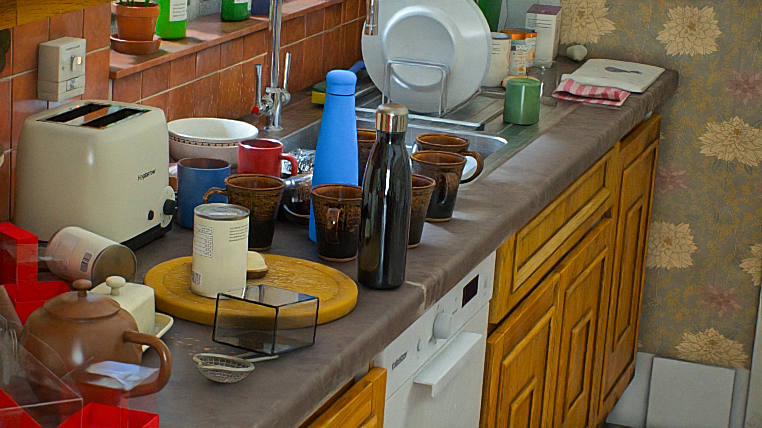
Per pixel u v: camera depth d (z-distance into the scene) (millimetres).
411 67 3787
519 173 3365
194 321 2433
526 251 3387
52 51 2849
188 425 2087
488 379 3243
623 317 4427
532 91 3778
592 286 4000
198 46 3396
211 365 2190
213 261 2459
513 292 3289
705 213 4568
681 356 4668
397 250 2610
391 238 2601
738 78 4470
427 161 3033
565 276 3710
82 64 2923
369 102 3911
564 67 4445
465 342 2996
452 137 3164
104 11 3048
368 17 3442
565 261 3746
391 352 2669
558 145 3612
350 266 2729
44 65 2859
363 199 2605
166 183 2780
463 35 3743
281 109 3559
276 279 2574
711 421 4658
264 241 2768
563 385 3855
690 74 4505
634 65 4474
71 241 2528
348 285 2569
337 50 4149
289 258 2676
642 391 4722
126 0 3306
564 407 3887
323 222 2727
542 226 3483
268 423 2127
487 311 3193
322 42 4054
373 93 4007
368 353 2448
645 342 4690
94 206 2613
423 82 3788
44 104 2900
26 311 2371
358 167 3102
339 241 2725
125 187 2646
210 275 2464
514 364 3395
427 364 2877
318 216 2731
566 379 3869
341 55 4179
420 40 3765
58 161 2609
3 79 2773
